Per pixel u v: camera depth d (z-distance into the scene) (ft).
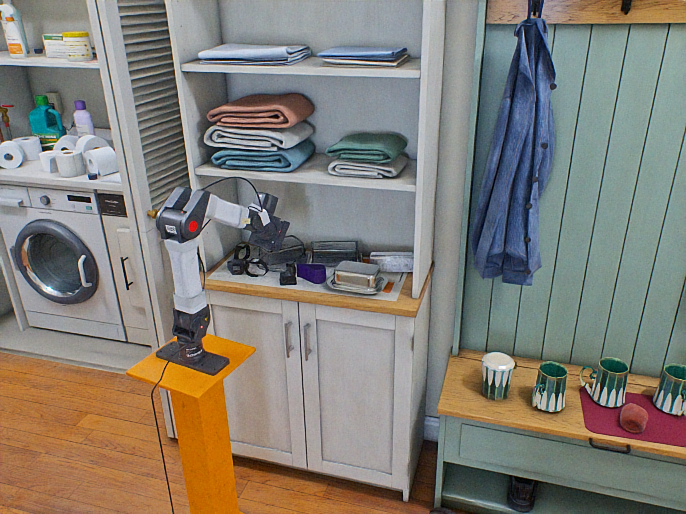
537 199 5.586
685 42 5.123
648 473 5.710
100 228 9.083
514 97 5.305
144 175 6.401
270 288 6.150
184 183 7.173
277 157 5.834
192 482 5.536
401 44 5.798
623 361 5.991
